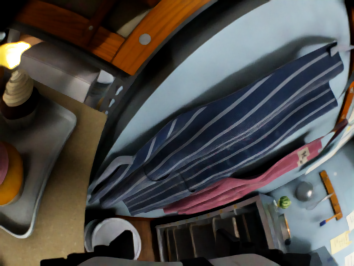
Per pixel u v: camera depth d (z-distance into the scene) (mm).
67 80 183
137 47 140
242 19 87
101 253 56
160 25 120
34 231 56
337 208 511
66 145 139
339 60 63
